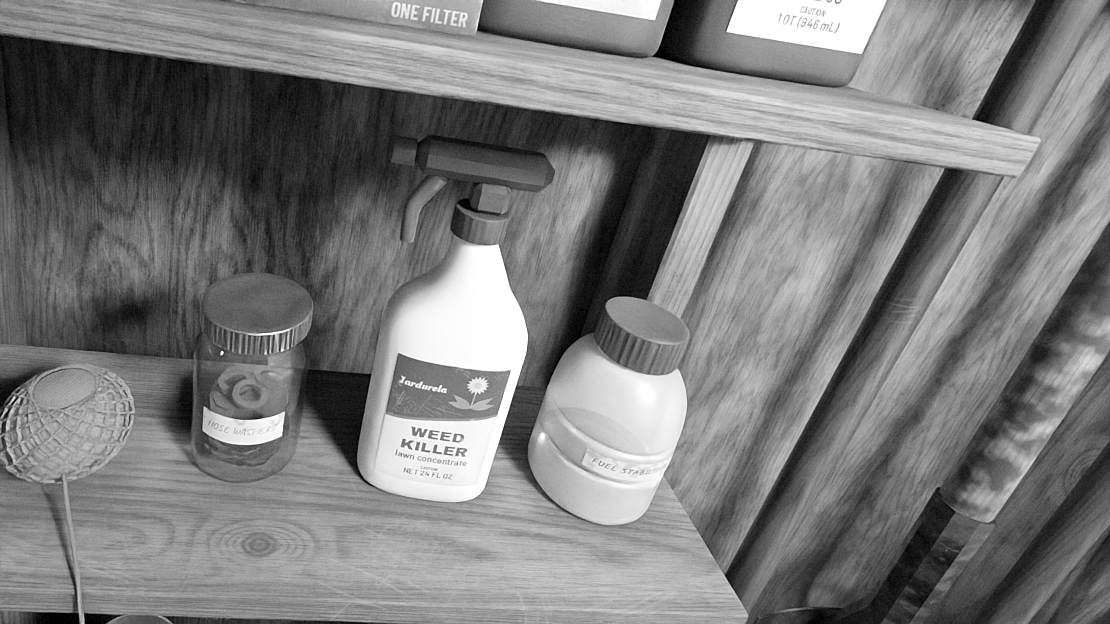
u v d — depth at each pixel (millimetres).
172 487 383
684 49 303
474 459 387
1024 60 362
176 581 328
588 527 404
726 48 293
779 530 502
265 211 549
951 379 689
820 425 470
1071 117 564
